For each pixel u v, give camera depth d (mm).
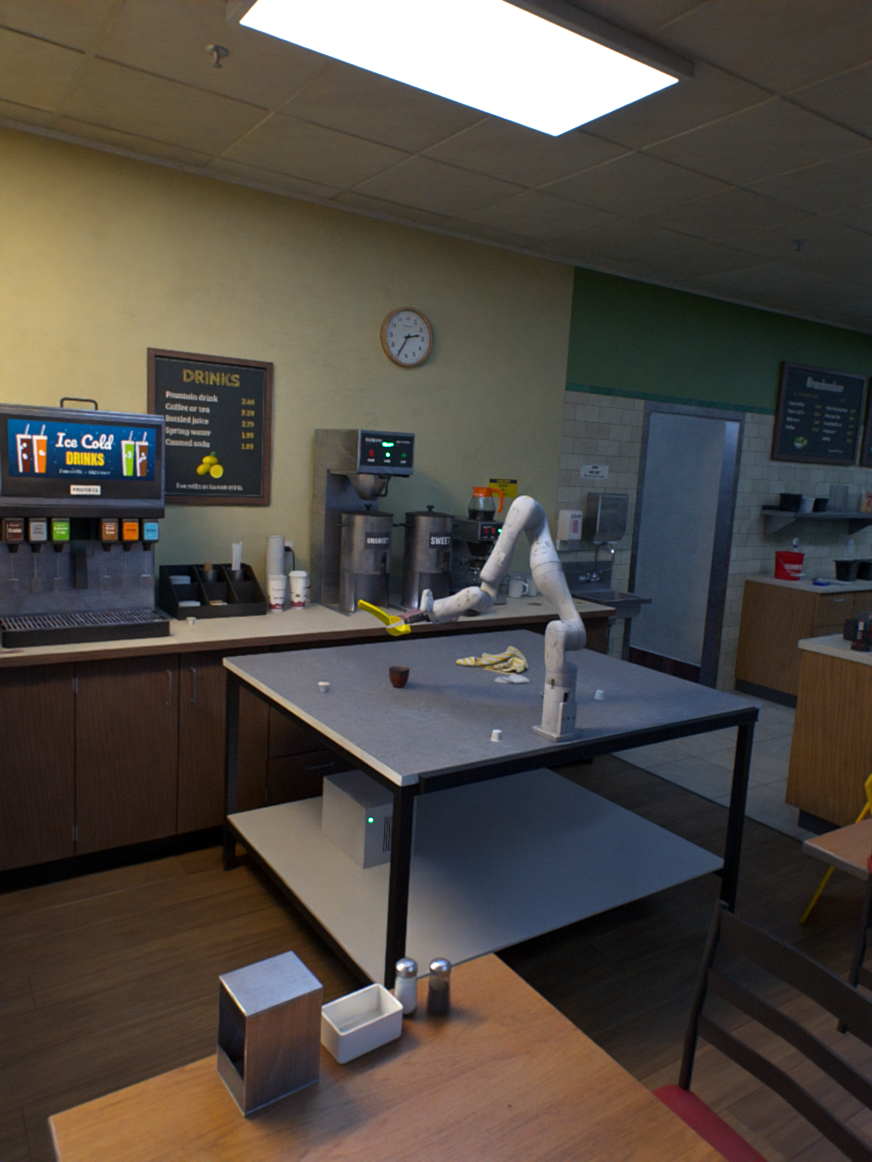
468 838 3101
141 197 3519
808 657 3827
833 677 3730
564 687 2385
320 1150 1088
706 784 4395
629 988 2641
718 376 5726
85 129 3261
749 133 2938
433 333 4409
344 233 4046
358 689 2806
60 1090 2113
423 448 4482
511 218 4090
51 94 2953
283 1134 1109
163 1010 2421
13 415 2877
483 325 4580
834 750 3739
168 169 3561
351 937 2430
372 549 3842
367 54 2414
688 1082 1584
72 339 3452
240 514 3965
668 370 5444
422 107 2864
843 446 6641
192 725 3239
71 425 2982
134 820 3168
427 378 4430
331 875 2776
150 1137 1095
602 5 2195
